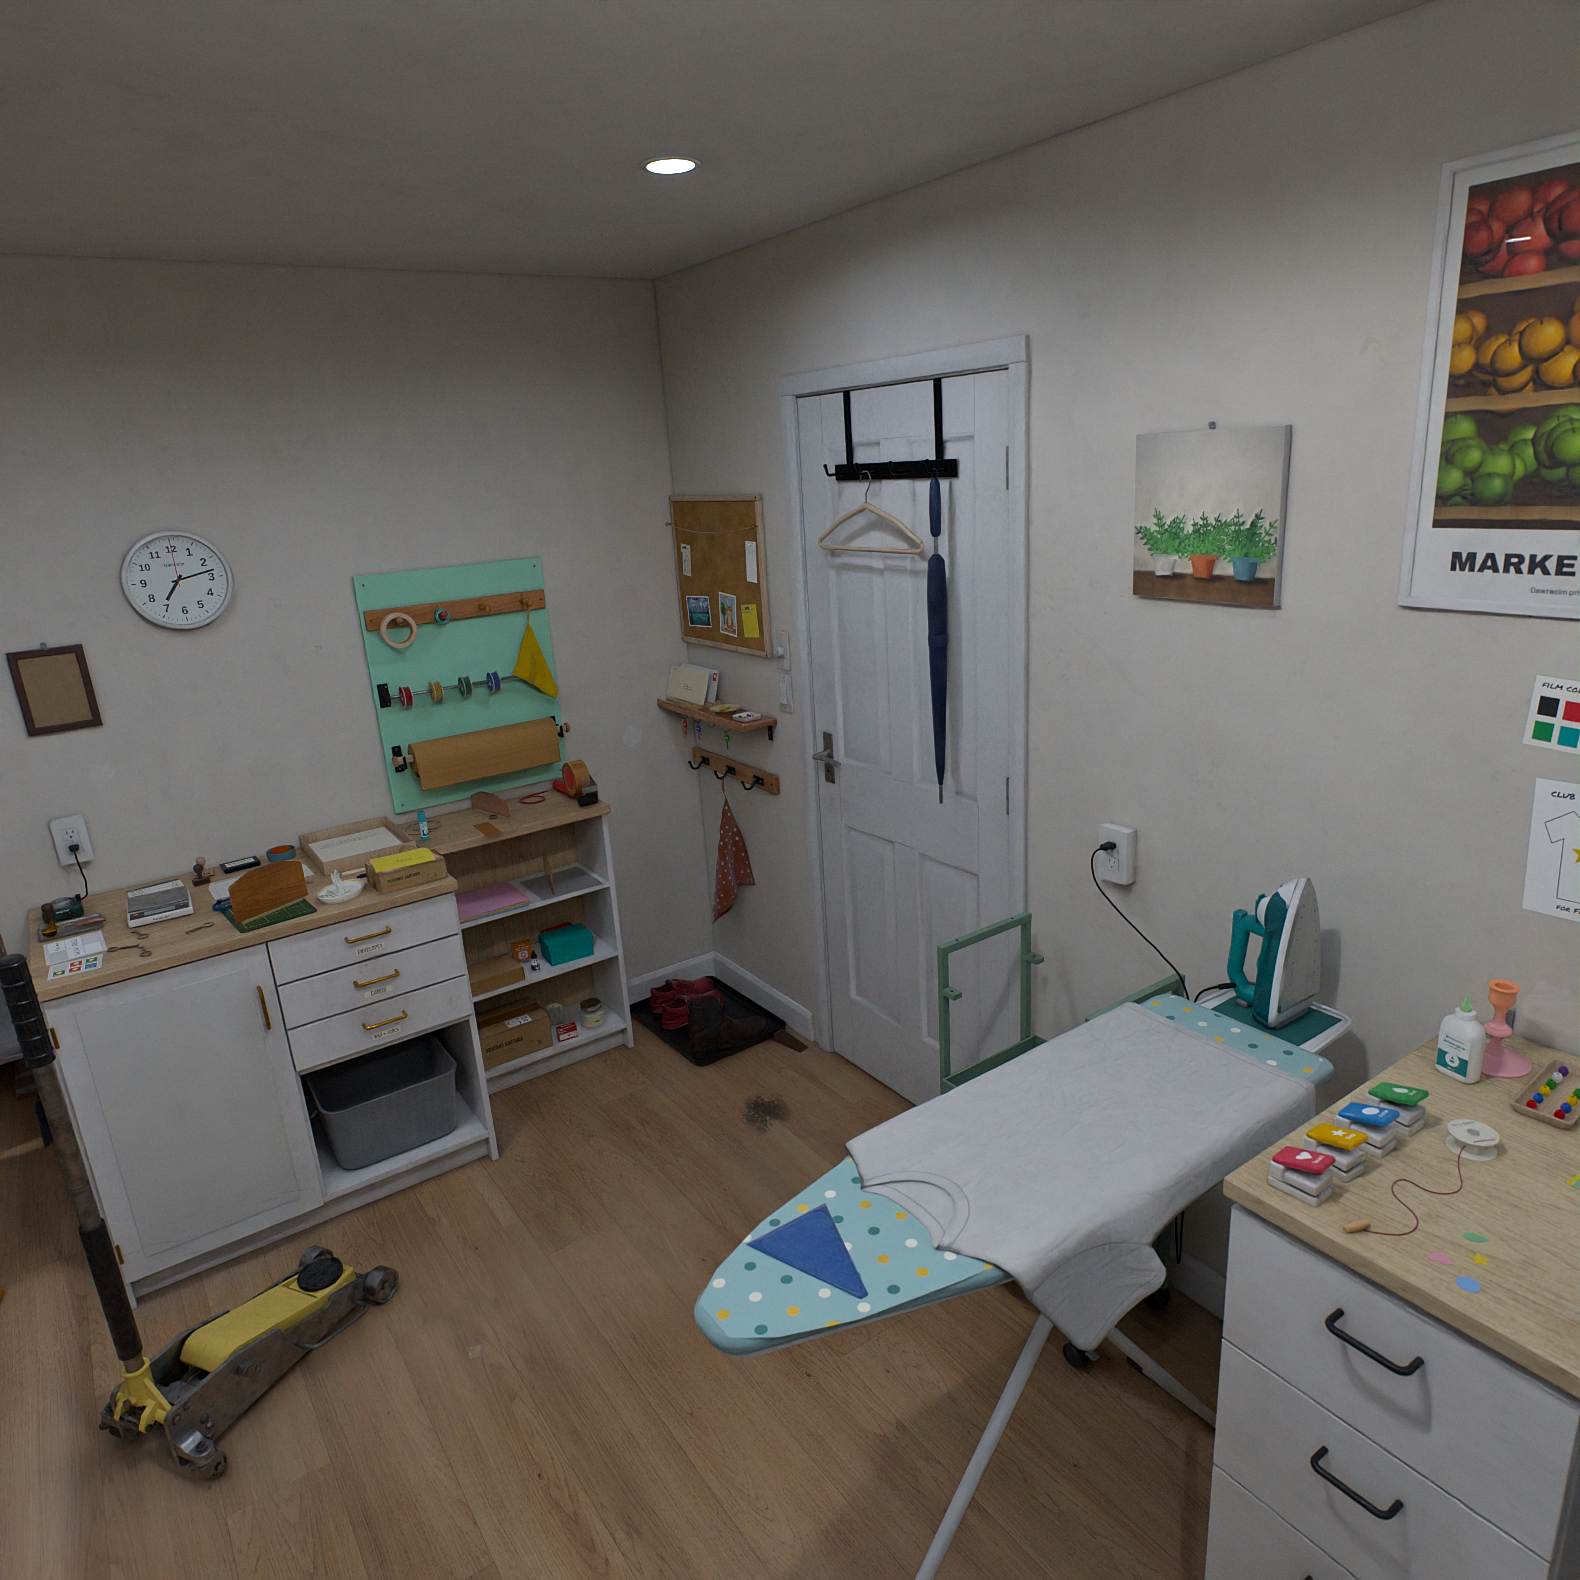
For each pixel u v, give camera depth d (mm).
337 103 1635
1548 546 1529
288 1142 2686
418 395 3039
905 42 1535
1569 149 1408
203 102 1595
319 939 2624
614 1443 2142
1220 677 2019
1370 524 1732
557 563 3375
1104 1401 2166
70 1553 1988
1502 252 1494
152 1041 2457
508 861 3461
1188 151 1846
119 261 2592
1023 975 2510
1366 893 1875
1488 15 1458
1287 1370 1430
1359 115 1615
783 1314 1304
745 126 1875
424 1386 2305
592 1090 3364
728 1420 2177
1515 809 1648
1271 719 1951
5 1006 3564
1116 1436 2089
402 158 1934
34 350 2536
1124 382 2050
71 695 2714
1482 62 1475
